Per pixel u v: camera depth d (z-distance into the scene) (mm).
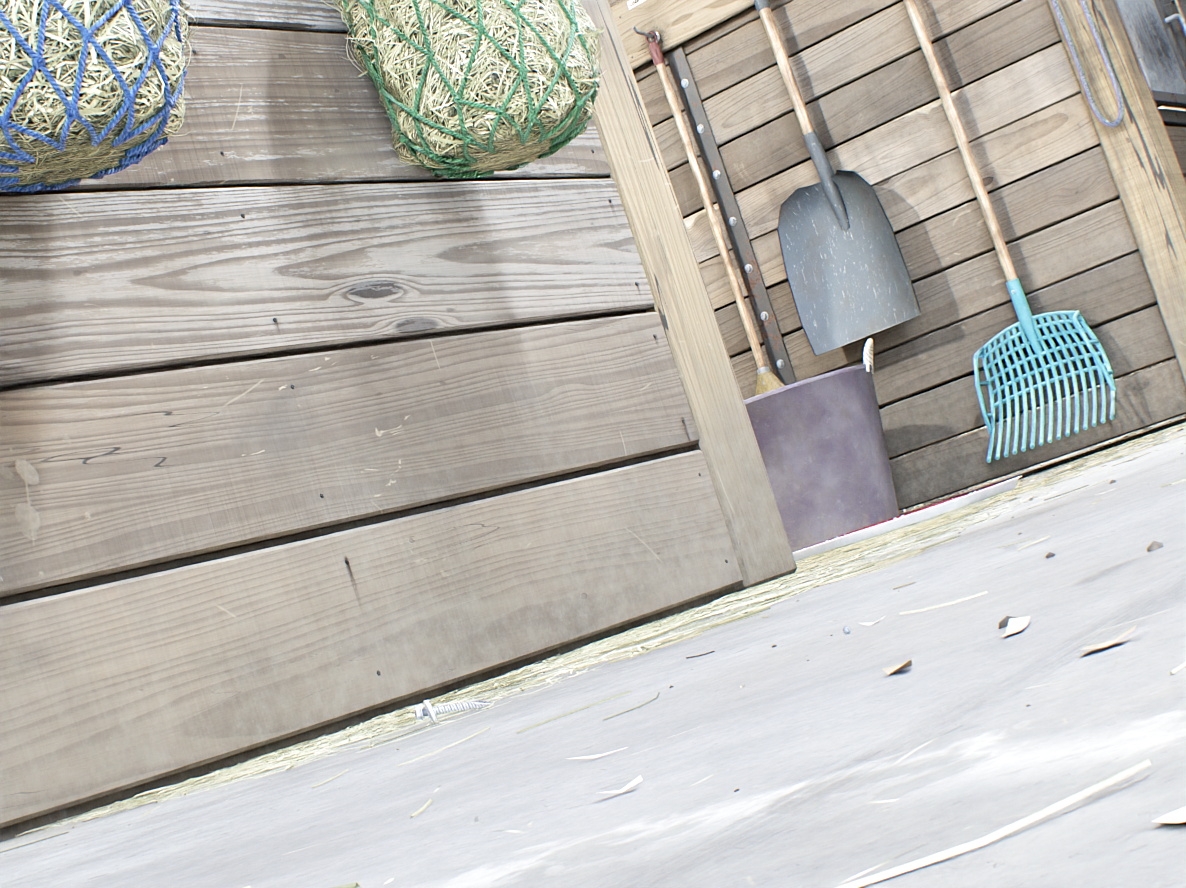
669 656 1254
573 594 2204
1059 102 4541
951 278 4795
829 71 4970
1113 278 4493
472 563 2094
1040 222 4610
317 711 1858
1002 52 4628
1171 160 4419
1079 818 256
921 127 4807
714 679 855
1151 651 411
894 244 4785
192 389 1872
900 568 1452
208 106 2018
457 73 2020
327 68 2182
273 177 2057
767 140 5126
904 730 430
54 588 1701
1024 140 4615
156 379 1842
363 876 490
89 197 1852
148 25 1606
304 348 2018
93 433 1763
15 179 1638
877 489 4494
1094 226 4513
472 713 1348
